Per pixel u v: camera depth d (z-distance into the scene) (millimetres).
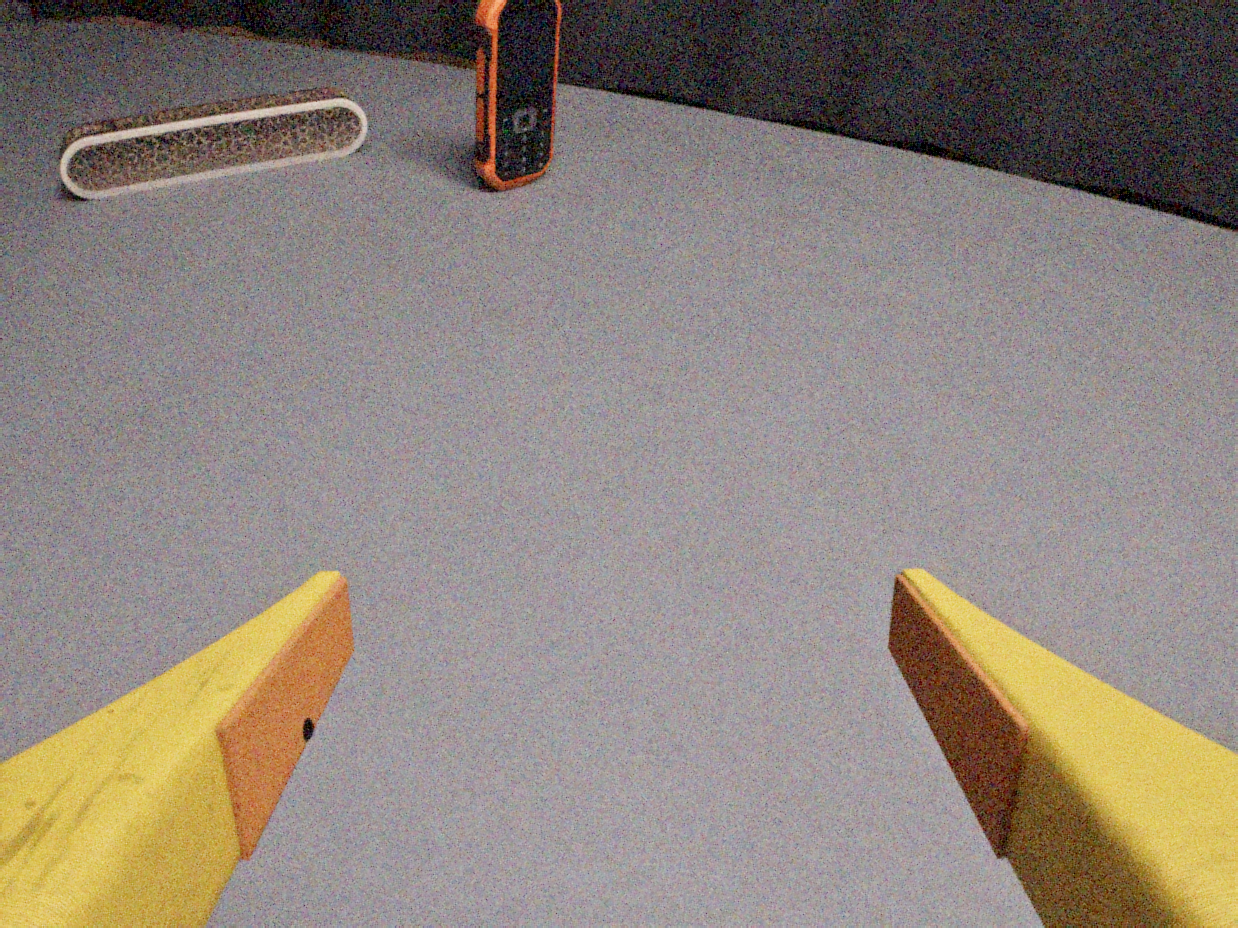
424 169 637
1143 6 644
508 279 525
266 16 857
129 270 503
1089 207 704
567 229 580
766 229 606
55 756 88
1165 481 433
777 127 766
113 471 375
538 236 569
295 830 264
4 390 410
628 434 424
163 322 464
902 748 305
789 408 451
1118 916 75
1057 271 604
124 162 569
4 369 423
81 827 76
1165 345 540
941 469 425
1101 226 676
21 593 320
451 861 262
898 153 747
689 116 767
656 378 461
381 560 351
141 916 78
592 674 319
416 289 508
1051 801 90
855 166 713
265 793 107
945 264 592
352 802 273
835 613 350
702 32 763
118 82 751
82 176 557
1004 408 469
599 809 280
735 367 475
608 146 697
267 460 389
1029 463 434
